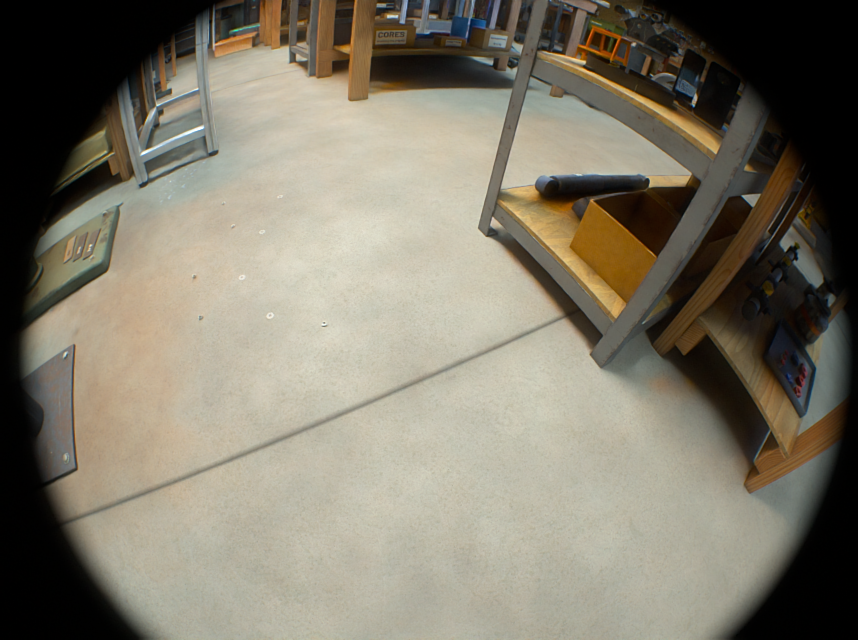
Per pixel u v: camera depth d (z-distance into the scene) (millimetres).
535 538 538
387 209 940
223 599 409
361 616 440
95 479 452
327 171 1029
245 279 758
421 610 457
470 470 594
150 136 1248
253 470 543
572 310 819
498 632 443
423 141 1203
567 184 837
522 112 1564
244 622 395
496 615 460
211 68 2170
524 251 909
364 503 543
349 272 799
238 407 598
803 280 947
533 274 866
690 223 437
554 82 522
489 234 923
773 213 405
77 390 536
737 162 317
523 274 861
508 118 665
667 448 650
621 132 1720
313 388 640
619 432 661
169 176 1000
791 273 935
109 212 804
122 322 652
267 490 529
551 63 501
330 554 490
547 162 1238
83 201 926
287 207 912
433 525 537
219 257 789
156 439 533
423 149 1164
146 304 688
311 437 591
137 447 514
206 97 866
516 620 456
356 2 975
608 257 677
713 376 773
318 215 901
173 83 1995
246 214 886
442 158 1138
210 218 869
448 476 585
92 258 683
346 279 787
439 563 504
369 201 953
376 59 2041
